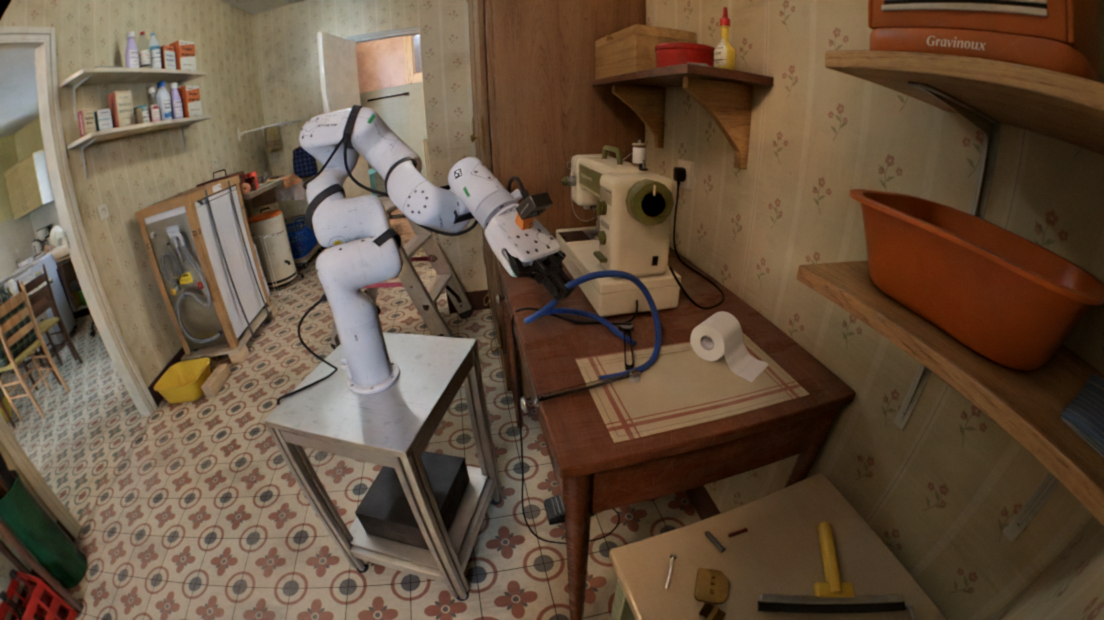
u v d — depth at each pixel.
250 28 2.584
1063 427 0.161
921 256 0.284
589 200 1.013
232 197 2.035
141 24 1.231
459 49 1.823
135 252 1.556
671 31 0.826
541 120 1.186
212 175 2.356
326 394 0.844
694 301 0.840
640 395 0.629
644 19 1.082
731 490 1.051
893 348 0.526
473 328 2.371
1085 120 0.117
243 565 1.009
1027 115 0.192
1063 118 0.143
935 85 0.238
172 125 1.700
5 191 1.875
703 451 0.587
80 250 1.123
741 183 0.852
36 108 1.721
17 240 2.201
